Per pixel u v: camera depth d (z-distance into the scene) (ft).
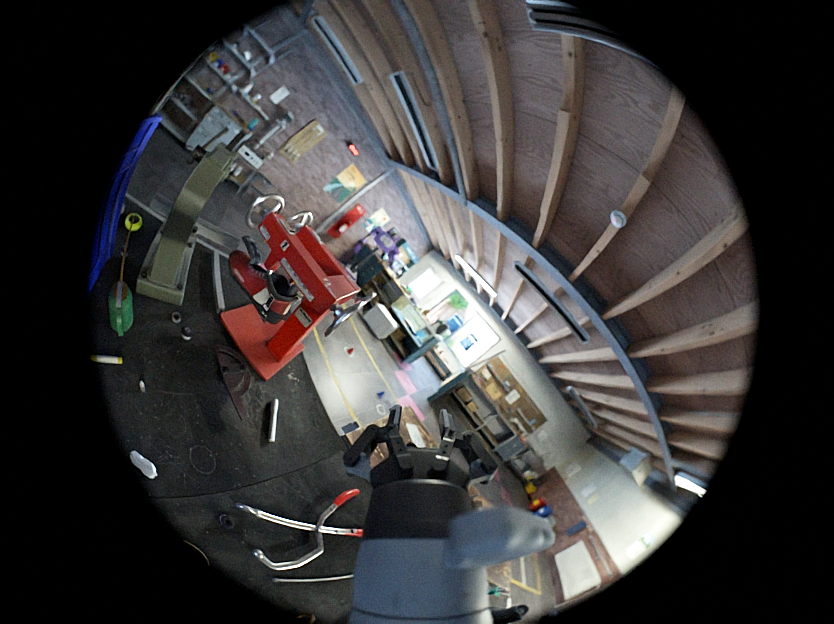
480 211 7.929
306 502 0.773
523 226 7.010
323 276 1.411
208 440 0.493
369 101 6.600
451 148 5.039
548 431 14.192
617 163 1.813
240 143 4.006
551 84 1.444
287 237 1.210
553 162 2.941
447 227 14.886
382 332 12.300
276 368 1.590
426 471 0.383
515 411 16.014
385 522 0.186
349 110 6.997
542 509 7.071
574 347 9.271
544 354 15.348
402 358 13.335
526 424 15.199
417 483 0.279
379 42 2.077
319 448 1.368
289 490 0.759
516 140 3.837
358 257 17.144
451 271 22.605
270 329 1.849
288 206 9.930
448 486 0.279
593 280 5.130
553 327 10.612
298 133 6.469
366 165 11.119
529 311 12.766
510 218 7.407
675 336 2.011
